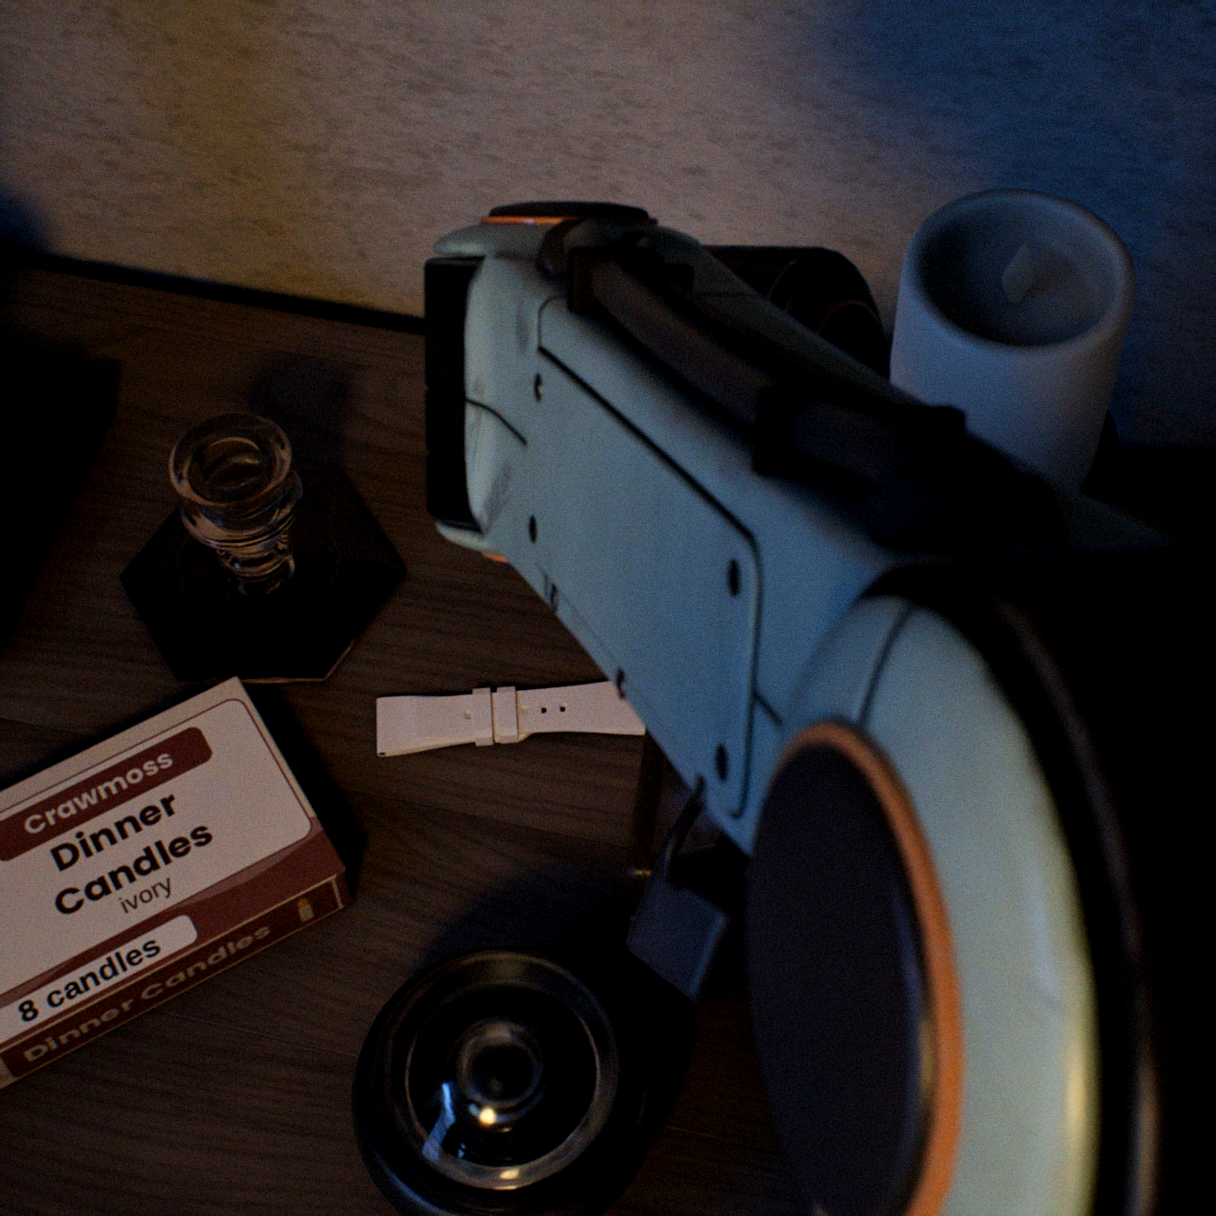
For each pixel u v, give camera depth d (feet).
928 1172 0.500
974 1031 0.483
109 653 2.734
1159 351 2.854
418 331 3.198
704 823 2.156
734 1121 2.362
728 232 2.867
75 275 3.117
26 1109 2.389
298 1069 2.409
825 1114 0.540
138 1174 2.344
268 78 2.840
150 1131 2.371
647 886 1.463
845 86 2.612
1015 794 0.480
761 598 0.741
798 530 0.705
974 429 2.090
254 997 2.460
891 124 2.644
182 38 2.818
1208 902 0.463
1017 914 0.473
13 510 2.761
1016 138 2.614
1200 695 0.491
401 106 2.823
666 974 1.454
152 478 2.894
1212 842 0.468
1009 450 2.104
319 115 2.874
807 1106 0.553
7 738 2.666
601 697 2.661
